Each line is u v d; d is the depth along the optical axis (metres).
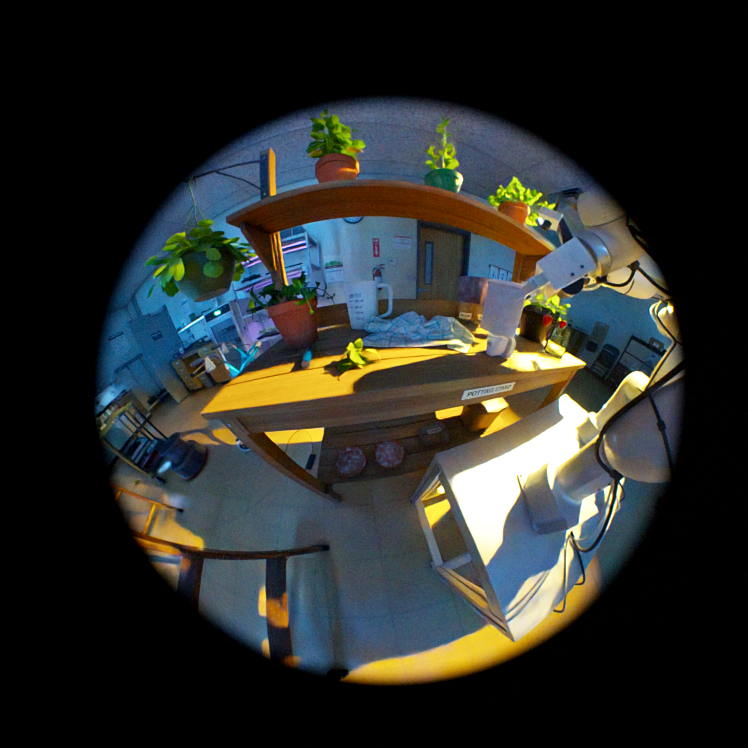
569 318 2.203
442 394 0.240
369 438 0.759
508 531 0.144
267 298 1.643
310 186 0.120
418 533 0.546
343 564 0.411
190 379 1.405
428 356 0.260
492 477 0.234
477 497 0.208
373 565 0.418
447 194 0.165
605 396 1.161
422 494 0.447
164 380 0.978
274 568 0.217
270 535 0.452
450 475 0.253
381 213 0.272
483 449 0.290
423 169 0.672
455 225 0.312
